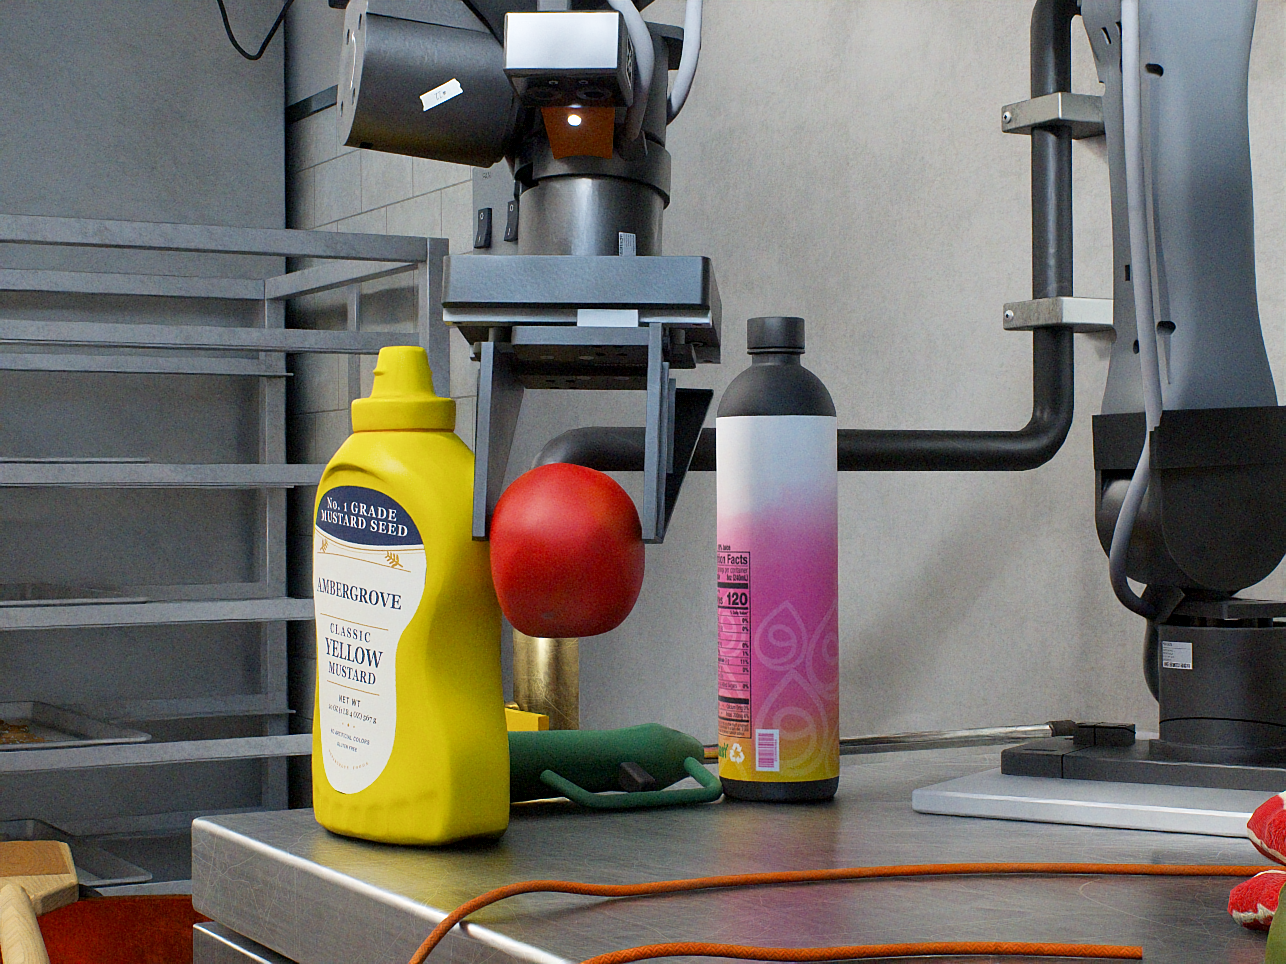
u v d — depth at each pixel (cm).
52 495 261.6
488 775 83.7
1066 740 101.0
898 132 166.5
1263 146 134.0
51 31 261.9
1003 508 155.8
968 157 159.1
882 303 168.4
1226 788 91.4
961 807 90.7
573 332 81.7
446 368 227.2
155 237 212.3
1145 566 94.1
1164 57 91.6
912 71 165.0
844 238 172.8
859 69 170.9
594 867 79.0
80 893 180.0
